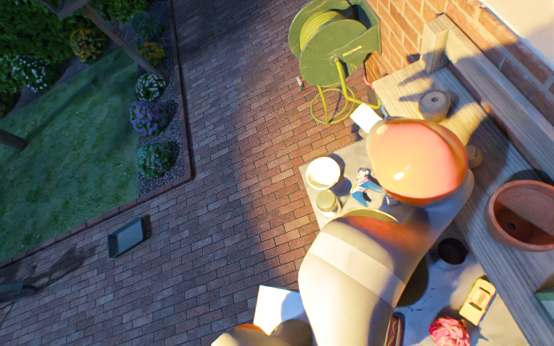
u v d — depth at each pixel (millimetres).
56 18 3984
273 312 1096
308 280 367
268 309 1107
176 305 2135
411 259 360
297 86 2557
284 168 2263
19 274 2923
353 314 328
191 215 2417
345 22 1172
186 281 2185
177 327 2061
